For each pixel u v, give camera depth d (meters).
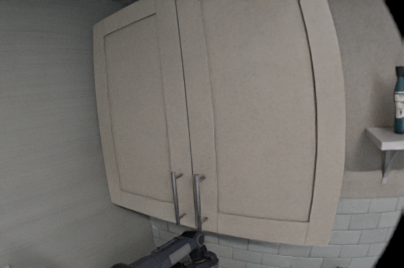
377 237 0.490
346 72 0.571
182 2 0.552
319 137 0.403
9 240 0.587
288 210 0.467
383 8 0.401
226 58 0.517
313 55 0.385
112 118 0.797
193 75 0.570
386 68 0.458
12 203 0.630
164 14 0.593
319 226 0.409
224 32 0.508
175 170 0.648
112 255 0.991
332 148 0.385
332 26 0.342
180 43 0.582
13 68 0.650
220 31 0.513
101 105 0.814
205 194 0.598
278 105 0.459
